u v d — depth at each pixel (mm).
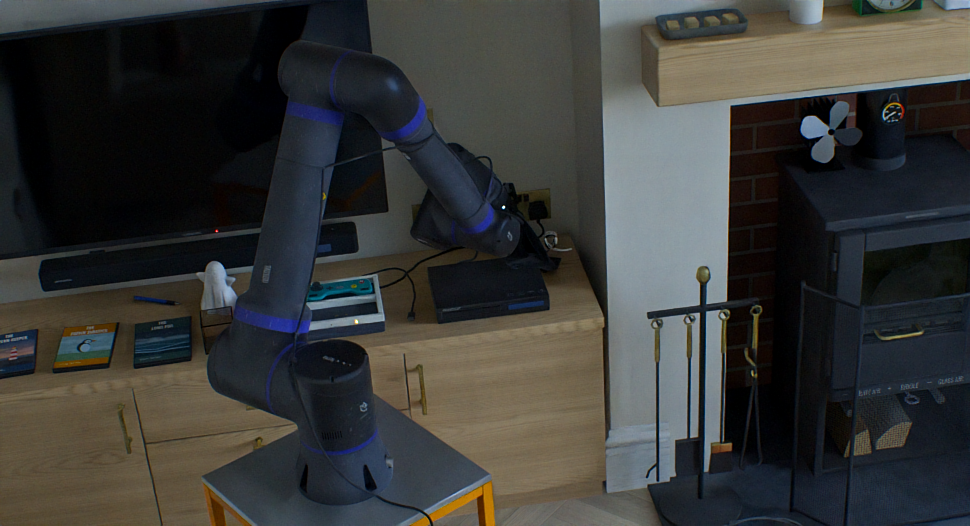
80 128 3485
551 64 3743
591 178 3687
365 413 2963
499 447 3740
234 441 3620
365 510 2988
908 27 3268
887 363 3733
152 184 3580
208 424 3586
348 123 3577
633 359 3769
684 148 3503
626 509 3877
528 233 3722
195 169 3577
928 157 3803
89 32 3377
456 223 3342
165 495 3667
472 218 3305
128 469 3615
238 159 3581
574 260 3821
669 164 3518
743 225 4046
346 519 2967
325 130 2997
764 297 4168
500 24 3673
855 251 3559
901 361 3736
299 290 3042
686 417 3880
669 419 3875
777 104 3884
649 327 3730
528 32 3693
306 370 2921
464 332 3554
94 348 3567
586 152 3711
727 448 3716
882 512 3780
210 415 3574
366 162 3633
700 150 3512
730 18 3266
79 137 3495
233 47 3445
